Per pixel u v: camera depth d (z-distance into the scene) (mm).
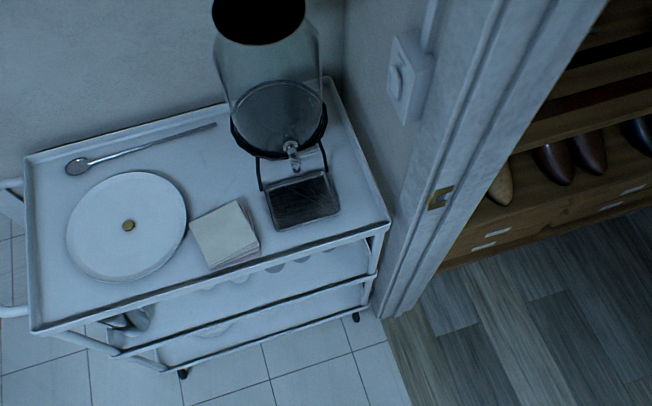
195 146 1074
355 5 903
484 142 663
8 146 1040
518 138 705
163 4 852
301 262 1301
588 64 1033
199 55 982
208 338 1570
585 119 970
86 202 1005
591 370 1625
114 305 918
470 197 866
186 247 967
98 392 1637
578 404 1580
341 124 1090
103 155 1071
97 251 960
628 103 985
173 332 1227
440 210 878
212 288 1276
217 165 1051
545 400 1588
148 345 1214
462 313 1722
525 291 1751
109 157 1059
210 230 947
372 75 928
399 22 714
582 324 1693
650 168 1400
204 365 1667
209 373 1655
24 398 1635
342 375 1640
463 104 586
